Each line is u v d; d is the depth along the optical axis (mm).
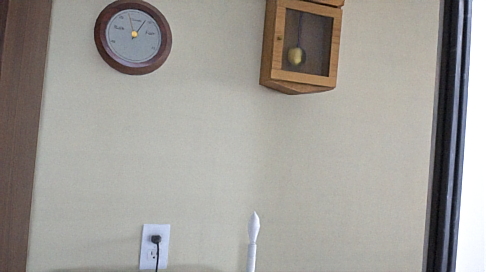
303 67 1103
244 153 1059
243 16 1060
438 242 374
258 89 1073
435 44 1264
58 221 914
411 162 1232
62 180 917
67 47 922
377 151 1193
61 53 918
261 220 1073
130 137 965
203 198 1022
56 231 912
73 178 924
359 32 1175
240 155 1055
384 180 1200
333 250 1143
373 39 1190
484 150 410
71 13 925
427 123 1252
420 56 1245
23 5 649
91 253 936
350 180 1163
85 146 933
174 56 1000
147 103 978
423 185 1246
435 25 1265
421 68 1246
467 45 379
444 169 375
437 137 388
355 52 1170
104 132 946
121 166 958
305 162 1117
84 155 932
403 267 1220
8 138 640
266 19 1061
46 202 906
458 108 381
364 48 1180
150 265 974
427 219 390
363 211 1176
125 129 961
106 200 947
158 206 986
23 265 831
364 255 1176
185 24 1010
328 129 1141
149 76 980
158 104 987
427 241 388
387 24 1206
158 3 989
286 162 1098
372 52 1189
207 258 1025
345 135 1159
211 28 1031
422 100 1247
